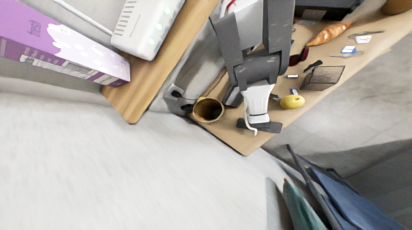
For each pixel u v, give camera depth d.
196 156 0.311
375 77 0.806
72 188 0.119
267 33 0.129
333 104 0.899
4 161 0.112
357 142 0.830
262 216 0.225
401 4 0.300
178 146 0.311
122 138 0.228
